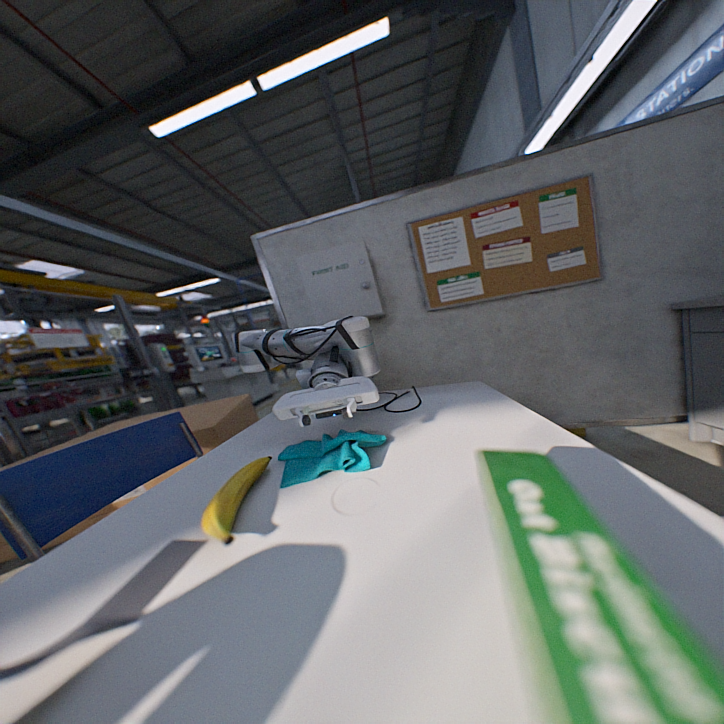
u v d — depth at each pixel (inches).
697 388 37.88
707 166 33.87
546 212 37.80
